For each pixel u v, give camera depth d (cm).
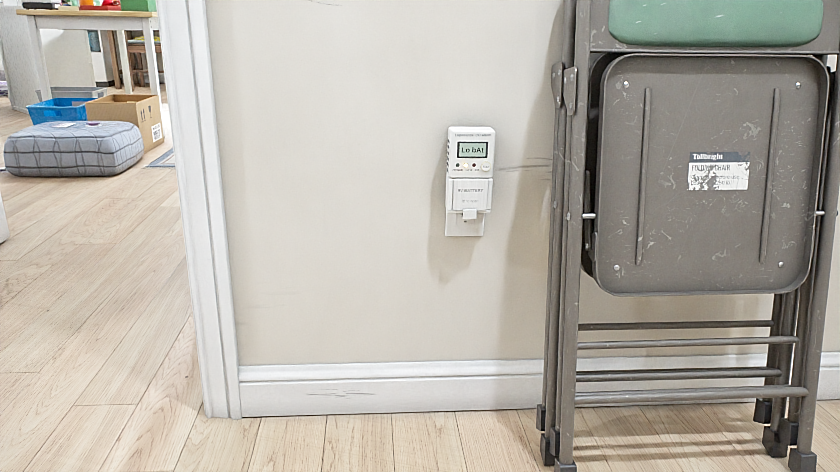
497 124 104.5
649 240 97.9
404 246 110.9
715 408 125.1
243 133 101.9
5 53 460.4
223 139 102.0
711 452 112.3
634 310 119.0
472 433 116.3
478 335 118.4
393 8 96.8
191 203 104.6
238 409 118.2
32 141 279.5
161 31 94.7
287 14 96.0
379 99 101.6
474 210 104.2
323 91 100.5
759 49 95.4
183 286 175.9
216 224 105.1
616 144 95.0
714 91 94.9
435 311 115.9
